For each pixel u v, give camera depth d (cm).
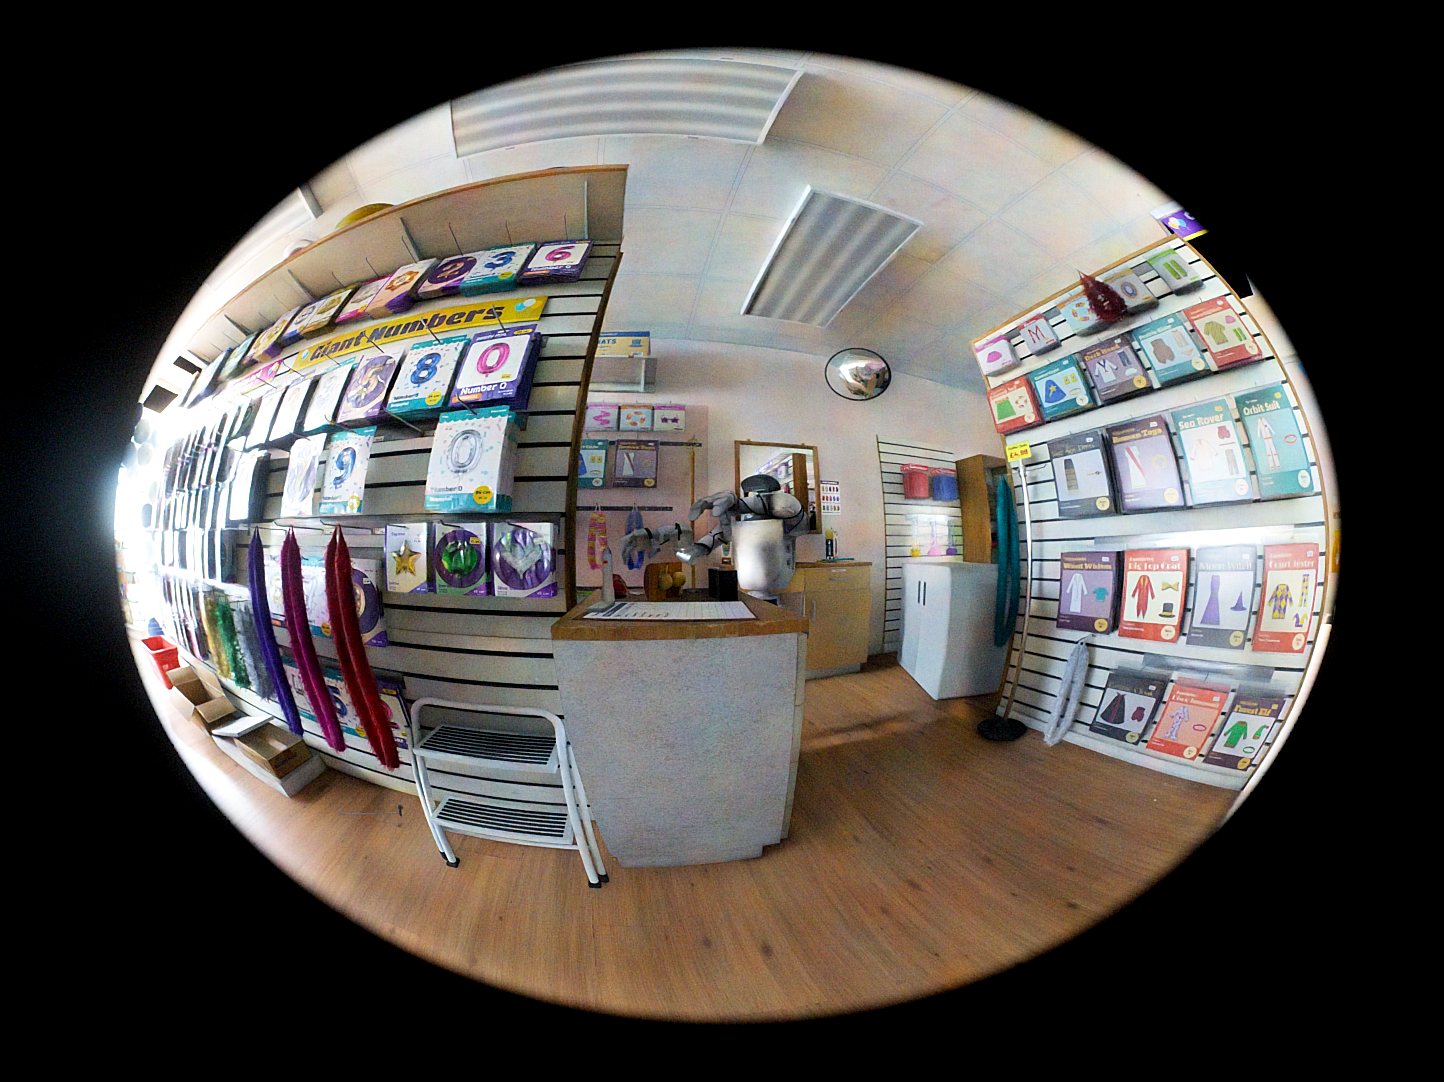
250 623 41.5
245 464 43.2
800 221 106.7
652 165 67.0
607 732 53.8
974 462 263.4
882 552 264.1
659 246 132.4
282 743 34.7
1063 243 69.3
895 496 267.6
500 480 65.6
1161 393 54.0
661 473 231.4
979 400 305.4
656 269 153.9
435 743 53.9
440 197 32.6
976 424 300.0
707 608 73.3
